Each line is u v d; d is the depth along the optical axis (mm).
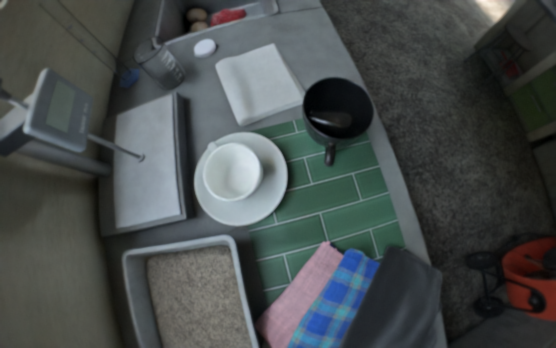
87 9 303
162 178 296
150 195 289
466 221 1103
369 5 1630
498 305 757
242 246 301
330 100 333
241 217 295
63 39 249
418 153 1230
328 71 383
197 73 390
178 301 260
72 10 260
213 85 380
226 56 400
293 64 389
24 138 130
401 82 1378
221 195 278
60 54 246
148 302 263
